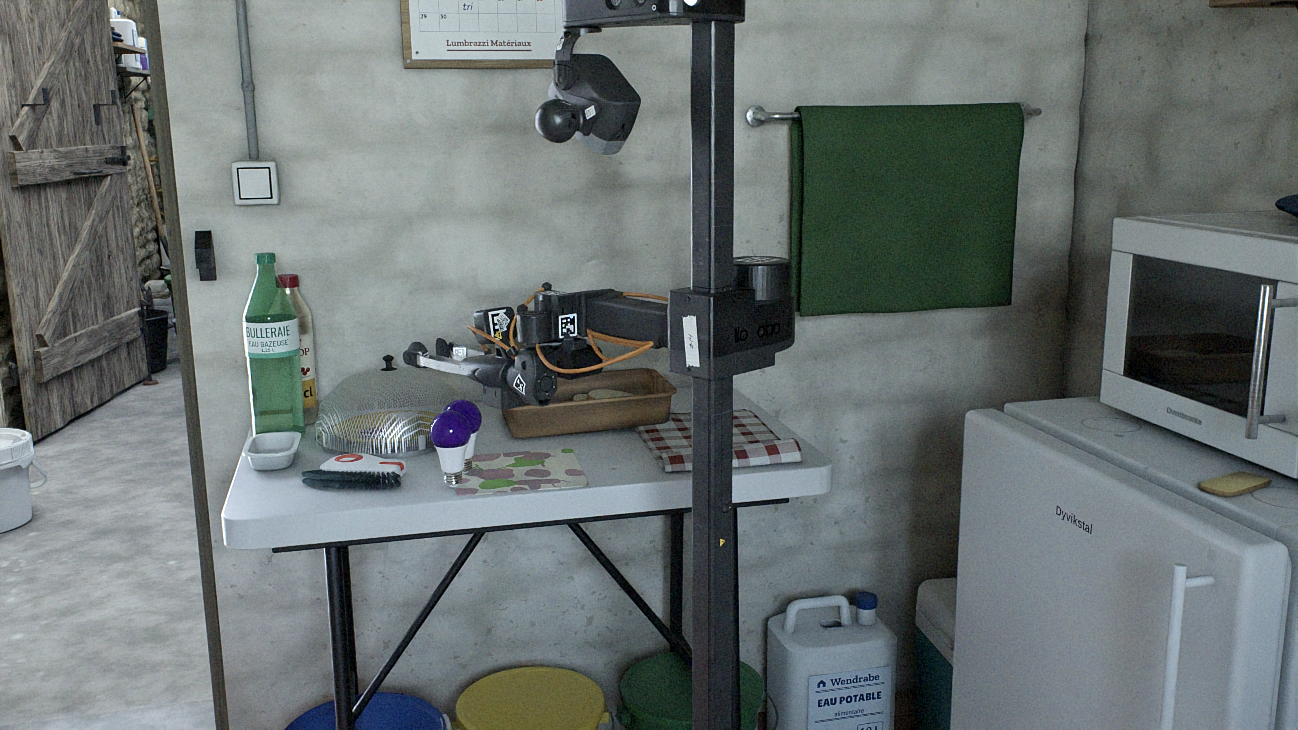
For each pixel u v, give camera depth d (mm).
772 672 2305
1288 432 1267
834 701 2215
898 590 2478
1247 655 1140
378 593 2206
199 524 2120
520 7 2029
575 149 2120
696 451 1358
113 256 5219
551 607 2293
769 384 2309
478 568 2237
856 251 2180
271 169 1957
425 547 2203
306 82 1988
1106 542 1330
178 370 5773
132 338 5334
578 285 2172
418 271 2099
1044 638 1468
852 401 2370
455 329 2134
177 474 4122
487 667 2291
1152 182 2173
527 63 2052
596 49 2090
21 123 4382
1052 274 2422
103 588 3152
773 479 1731
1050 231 2390
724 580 1388
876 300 2200
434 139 2058
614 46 2099
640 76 2115
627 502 1682
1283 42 1848
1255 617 1132
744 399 2153
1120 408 1542
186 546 3445
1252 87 1911
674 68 2133
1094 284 2345
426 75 2028
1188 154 2067
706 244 1293
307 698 2208
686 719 1979
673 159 2162
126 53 5887
